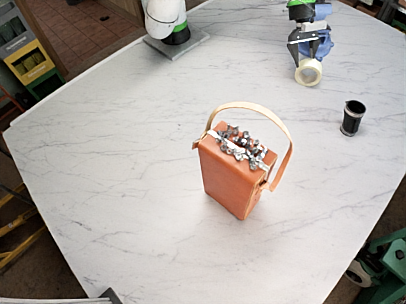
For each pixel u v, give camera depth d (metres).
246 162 0.492
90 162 0.859
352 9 1.279
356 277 1.161
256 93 0.976
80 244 0.713
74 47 2.479
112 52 2.371
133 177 0.818
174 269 0.666
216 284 0.641
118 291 0.643
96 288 0.648
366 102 0.924
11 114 2.047
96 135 0.918
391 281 1.002
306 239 0.684
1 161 1.791
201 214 0.741
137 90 1.026
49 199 0.794
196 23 1.254
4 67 1.786
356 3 1.974
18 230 1.498
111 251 0.699
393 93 0.943
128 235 0.721
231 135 0.528
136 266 0.675
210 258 0.676
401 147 0.813
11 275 1.350
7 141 0.936
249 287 0.632
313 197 0.746
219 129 0.538
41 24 2.833
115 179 0.819
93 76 1.093
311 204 0.735
